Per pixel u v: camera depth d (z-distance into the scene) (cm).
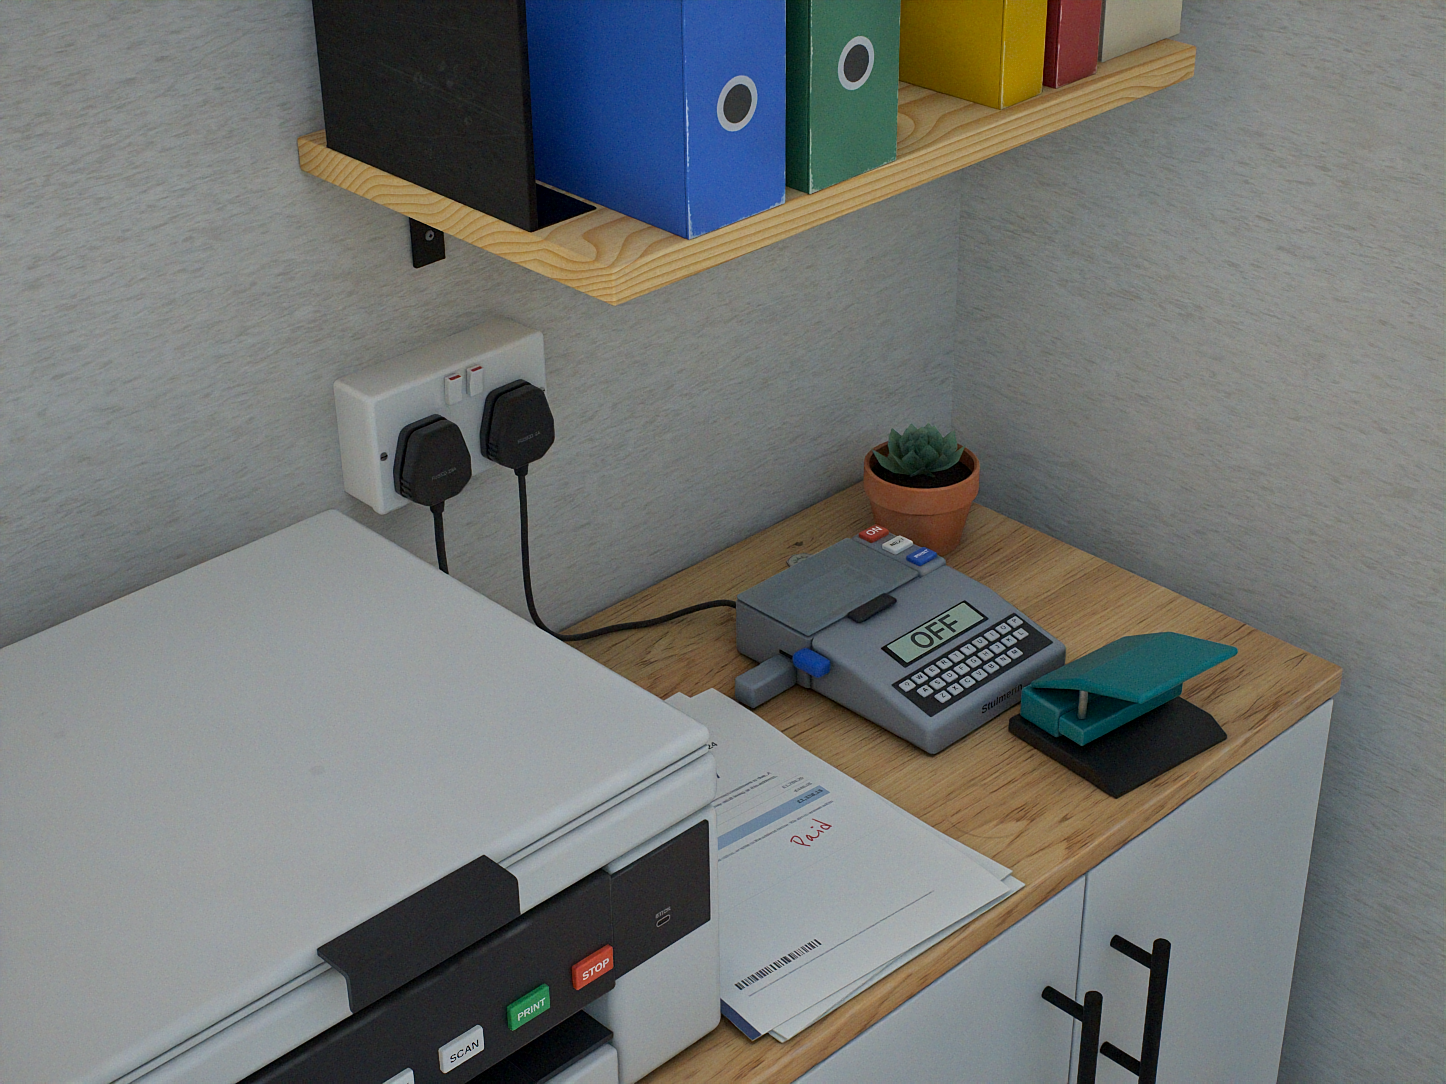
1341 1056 191.2
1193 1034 169.3
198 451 141.7
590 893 118.0
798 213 129.1
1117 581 175.1
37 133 126.1
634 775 117.8
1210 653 151.7
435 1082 114.7
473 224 128.0
